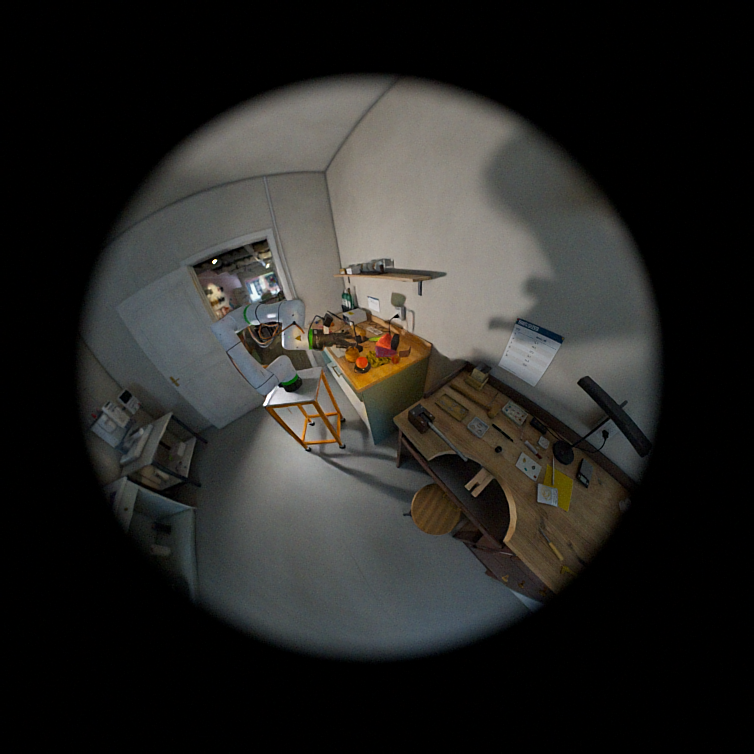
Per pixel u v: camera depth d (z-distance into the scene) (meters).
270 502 1.067
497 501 0.492
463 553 0.643
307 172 0.982
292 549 0.765
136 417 0.888
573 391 0.377
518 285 0.460
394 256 1.004
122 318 0.545
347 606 0.444
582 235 0.178
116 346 0.622
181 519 0.676
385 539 0.830
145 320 0.742
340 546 0.805
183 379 1.220
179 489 0.979
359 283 1.628
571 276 0.271
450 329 0.895
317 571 0.645
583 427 0.345
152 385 1.067
